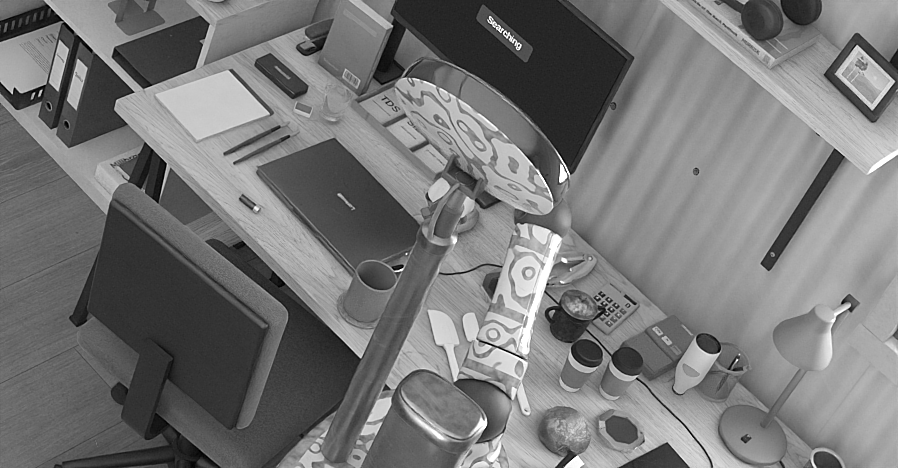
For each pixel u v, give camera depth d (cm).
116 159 448.8
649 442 355.2
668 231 379.4
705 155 366.9
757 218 363.3
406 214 374.5
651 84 368.5
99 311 346.9
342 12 392.1
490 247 379.5
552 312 372.0
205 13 394.0
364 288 345.2
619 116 376.3
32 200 447.5
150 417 349.5
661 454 352.6
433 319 358.1
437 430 267.1
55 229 443.3
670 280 384.4
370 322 352.0
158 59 425.5
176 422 357.1
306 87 392.8
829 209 349.5
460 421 269.5
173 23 442.0
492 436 296.9
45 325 421.2
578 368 351.7
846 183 344.8
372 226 368.6
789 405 373.3
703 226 373.5
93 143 457.5
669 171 372.5
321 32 401.7
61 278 432.9
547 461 342.8
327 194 370.8
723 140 361.5
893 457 360.5
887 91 317.8
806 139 349.0
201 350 332.7
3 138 459.0
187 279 324.1
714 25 325.6
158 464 404.3
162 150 368.3
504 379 295.6
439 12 375.7
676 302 383.2
